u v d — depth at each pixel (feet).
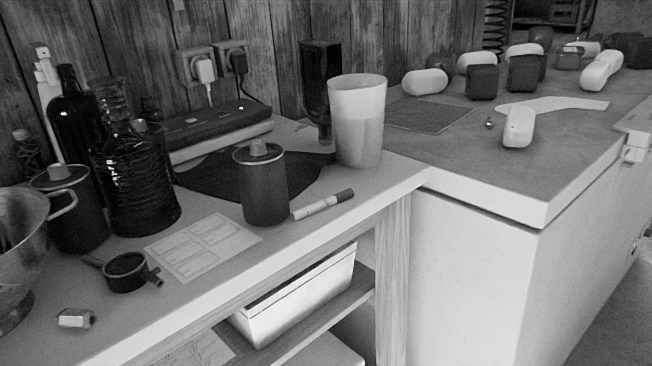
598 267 4.322
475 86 4.158
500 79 4.885
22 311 1.765
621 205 4.151
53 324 1.722
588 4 21.813
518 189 2.673
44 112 2.720
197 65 3.346
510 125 3.094
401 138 3.536
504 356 3.195
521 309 2.931
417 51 5.519
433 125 3.730
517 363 3.255
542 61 4.585
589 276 4.144
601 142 3.201
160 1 3.233
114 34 3.090
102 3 2.980
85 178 2.038
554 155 3.061
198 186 2.708
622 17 12.543
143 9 3.170
